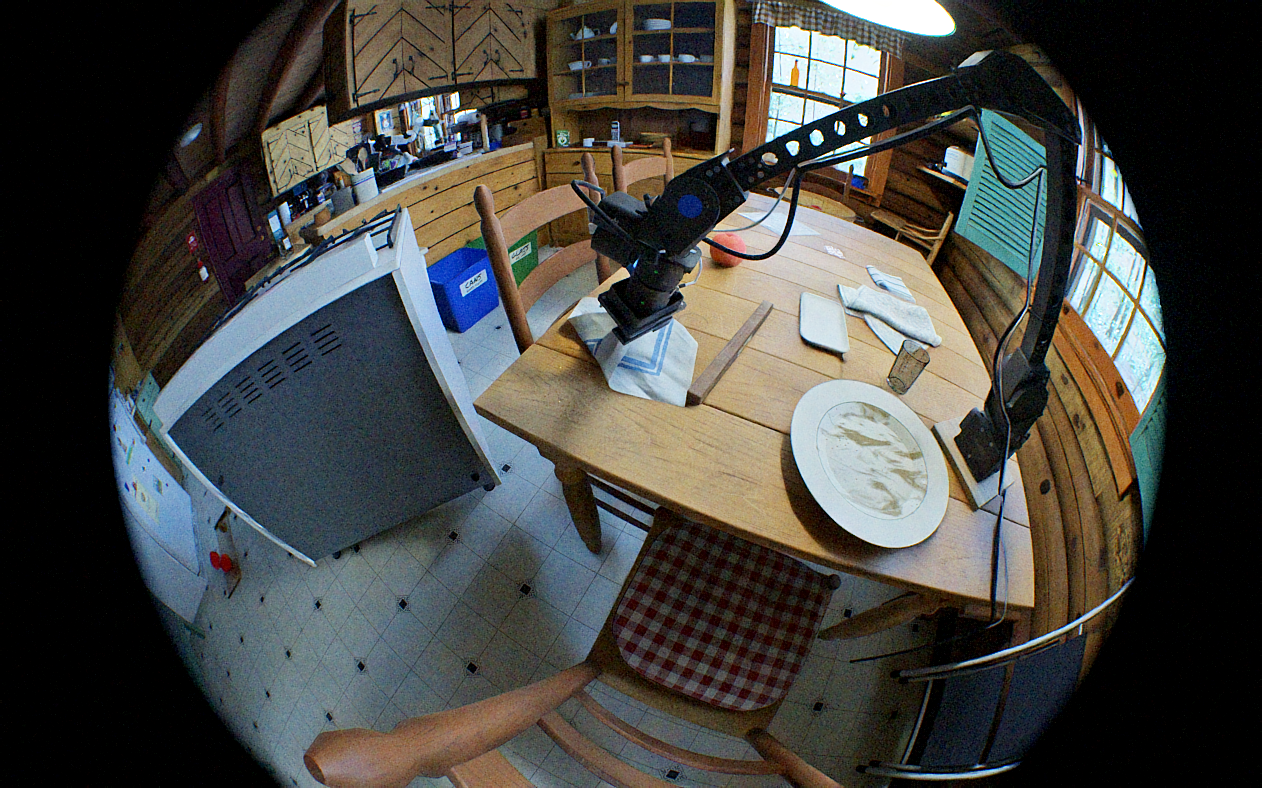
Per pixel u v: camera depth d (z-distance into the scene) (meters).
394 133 2.683
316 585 0.764
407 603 0.823
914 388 0.483
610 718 0.267
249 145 1.109
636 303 0.419
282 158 1.581
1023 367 0.231
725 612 0.482
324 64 0.551
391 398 0.682
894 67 0.903
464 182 1.692
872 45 0.845
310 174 2.074
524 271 2.096
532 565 0.980
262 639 0.477
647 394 0.465
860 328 0.600
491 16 1.044
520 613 0.865
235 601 0.513
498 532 1.051
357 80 0.710
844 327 0.576
